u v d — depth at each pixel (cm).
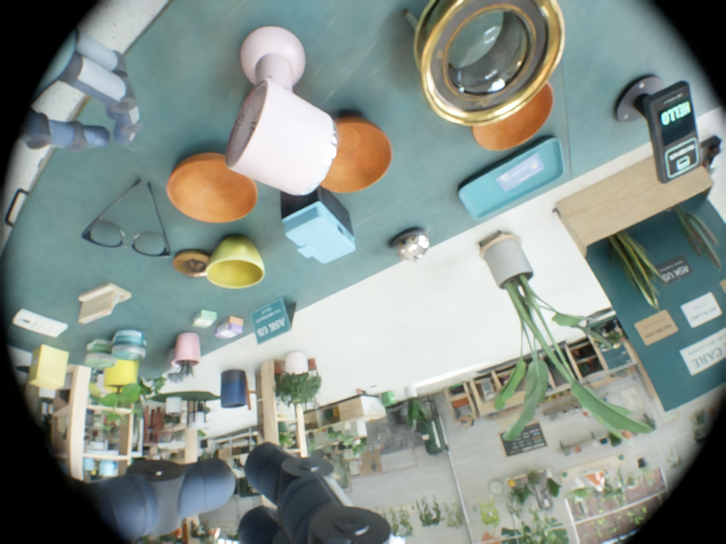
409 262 263.5
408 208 64.4
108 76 17.5
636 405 651.1
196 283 71.0
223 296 77.8
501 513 700.5
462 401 801.3
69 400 222.0
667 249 199.9
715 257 173.7
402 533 643.2
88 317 62.6
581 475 650.6
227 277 62.4
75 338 80.6
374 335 392.6
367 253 74.9
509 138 49.0
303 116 25.7
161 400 459.4
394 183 57.8
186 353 86.1
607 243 222.3
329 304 297.9
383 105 44.7
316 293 85.9
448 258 271.0
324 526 6.2
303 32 34.7
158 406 487.5
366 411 657.0
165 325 84.1
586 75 45.8
